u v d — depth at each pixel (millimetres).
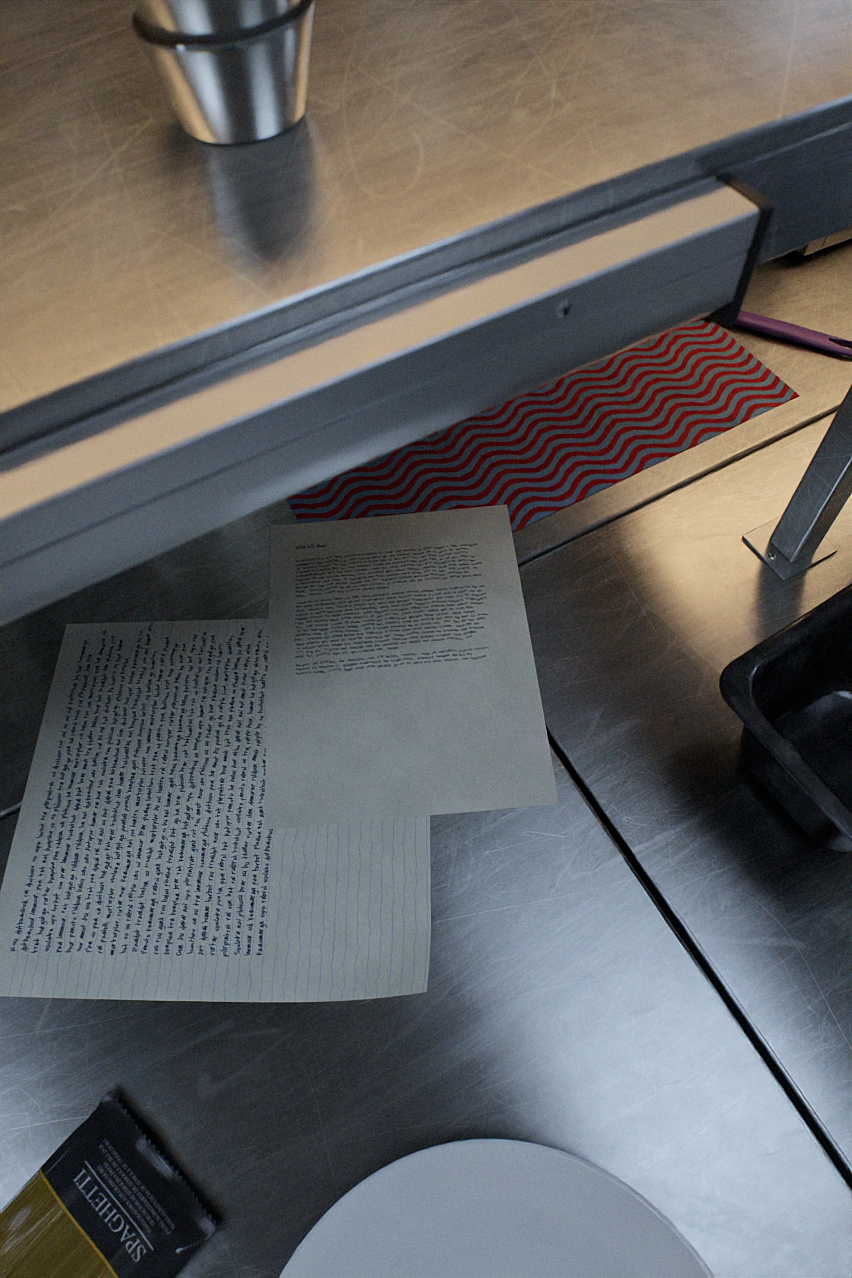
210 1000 523
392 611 673
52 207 261
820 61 284
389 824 579
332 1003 518
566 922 536
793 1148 459
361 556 705
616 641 647
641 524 707
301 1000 518
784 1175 452
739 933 525
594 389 796
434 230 240
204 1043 510
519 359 256
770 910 532
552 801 581
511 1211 429
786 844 554
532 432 771
